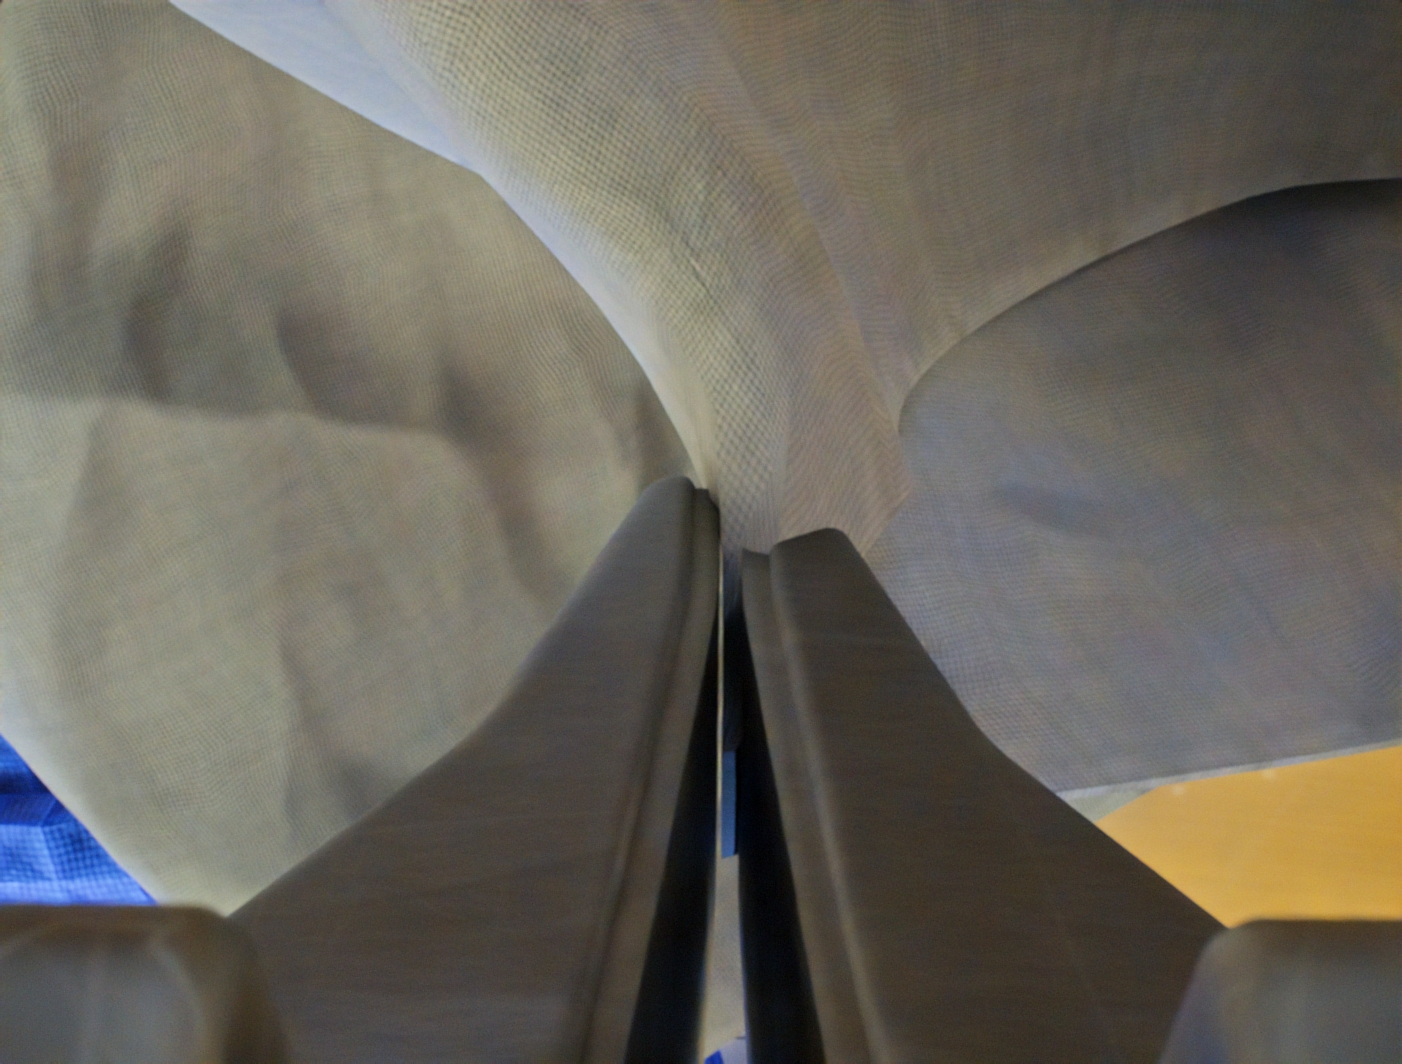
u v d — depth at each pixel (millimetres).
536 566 282
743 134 141
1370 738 174
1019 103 188
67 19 254
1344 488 192
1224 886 308
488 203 271
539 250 274
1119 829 306
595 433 284
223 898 271
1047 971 90
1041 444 182
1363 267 210
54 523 263
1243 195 205
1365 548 188
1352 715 175
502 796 104
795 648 120
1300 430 194
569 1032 85
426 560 278
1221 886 308
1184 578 179
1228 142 201
